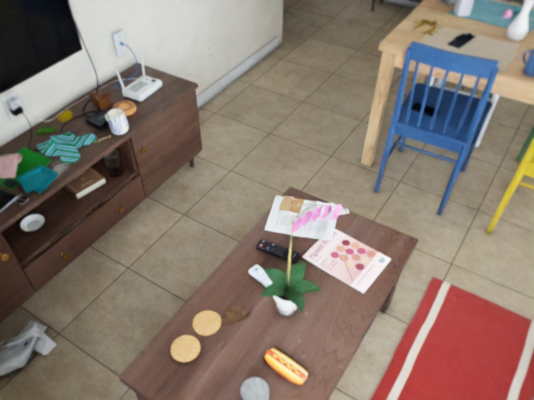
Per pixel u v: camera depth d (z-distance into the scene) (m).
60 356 2.077
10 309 2.069
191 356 1.555
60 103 2.375
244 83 3.576
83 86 2.452
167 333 1.622
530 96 2.146
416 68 2.140
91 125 2.274
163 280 2.345
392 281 1.748
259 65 3.754
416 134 2.407
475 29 2.432
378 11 4.376
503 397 1.903
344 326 1.625
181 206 2.695
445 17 2.533
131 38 2.593
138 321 2.189
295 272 1.615
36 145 2.186
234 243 2.498
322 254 1.836
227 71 3.495
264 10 3.580
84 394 1.958
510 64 2.187
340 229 1.929
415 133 2.406
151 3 2.611
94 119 2.270
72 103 2.418
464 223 2.559
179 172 2.896
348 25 4.195
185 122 2.587
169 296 2.279
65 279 2.362
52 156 2.129
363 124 3.190
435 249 2.441
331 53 3.860
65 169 2.065
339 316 1.652
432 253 2.423
